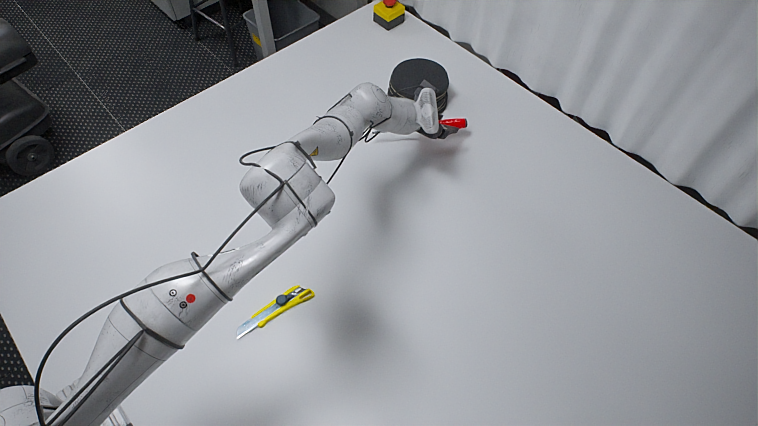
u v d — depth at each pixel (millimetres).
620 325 987
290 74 1400
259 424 884
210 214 1135
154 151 1241
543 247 1086
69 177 1195
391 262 1065
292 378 929
